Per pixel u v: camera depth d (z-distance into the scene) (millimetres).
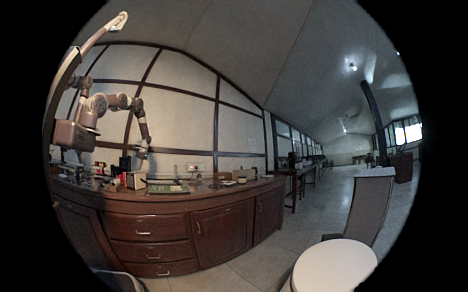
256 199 919
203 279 384
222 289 290
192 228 542
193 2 464
